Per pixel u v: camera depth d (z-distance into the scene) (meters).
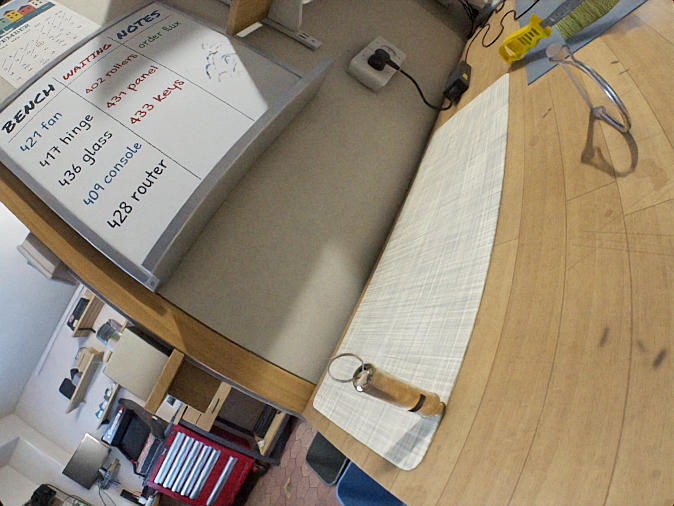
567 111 0.194
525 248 0.180
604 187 0.132
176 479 1.655
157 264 0.241
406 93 0.576
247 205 0.379
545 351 0.124
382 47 0.544
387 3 0.692
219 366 0.317
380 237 0.452
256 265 0.366
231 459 1.872
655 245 0.088
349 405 0.257
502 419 0.122
